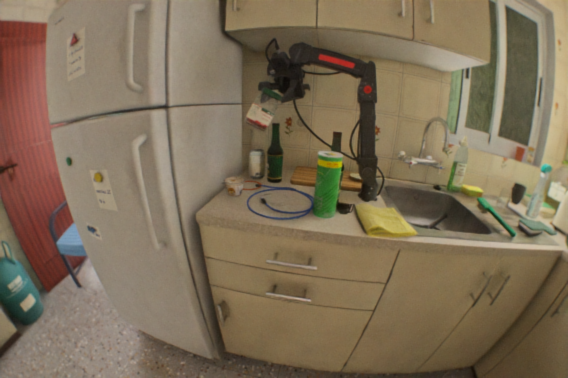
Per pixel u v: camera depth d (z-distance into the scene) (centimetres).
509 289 49.4
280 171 85.1
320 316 68.7
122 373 77.4
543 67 53.9
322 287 63.1
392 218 59.8
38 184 103.8
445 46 46.0
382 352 72.5
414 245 50.9
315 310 67.9
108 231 62.0
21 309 72.7
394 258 54.3
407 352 70.5
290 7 52.1
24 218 92.2
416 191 87.6
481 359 66.2
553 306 36.0
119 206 55.5
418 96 80.5
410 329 64.4
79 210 62.9
